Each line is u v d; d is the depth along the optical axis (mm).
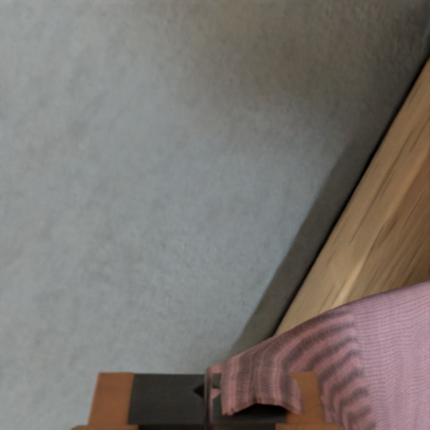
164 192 352
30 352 353
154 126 336
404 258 393
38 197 323
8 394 356
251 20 338
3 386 353
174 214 360
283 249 404
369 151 405
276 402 158
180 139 345
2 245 324
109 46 311
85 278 351
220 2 327
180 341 395
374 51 379
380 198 377
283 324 395
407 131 373
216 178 364
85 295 355
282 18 345
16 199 318
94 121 321
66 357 364
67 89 309
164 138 341
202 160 355
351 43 370
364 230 380
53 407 372
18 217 322
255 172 374
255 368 166
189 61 331
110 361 378
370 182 380
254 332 418
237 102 352
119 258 355
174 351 396
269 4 339
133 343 380
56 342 357
